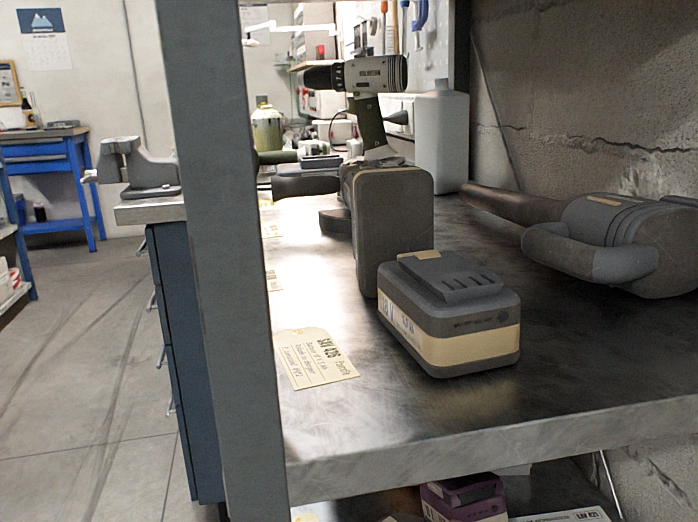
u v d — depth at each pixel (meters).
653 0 0.608
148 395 2.058
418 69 1.365
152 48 4.048
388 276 0.445
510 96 0.953
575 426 0.340
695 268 0.486
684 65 0.576
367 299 0.535
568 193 0.811
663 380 0.369
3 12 3.798
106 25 3.945
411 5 1.366
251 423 0.293
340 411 0.353
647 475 0.703
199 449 1.323
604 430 0.346
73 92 4.031
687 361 0.392
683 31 0.572
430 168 1.005
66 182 4.205
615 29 0.674
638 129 0.653
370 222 0.509
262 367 0.284
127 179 1.217
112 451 1.743
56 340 2.570
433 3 1.216
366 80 0.912
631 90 0.657
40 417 1.950
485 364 0.387
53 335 2.627
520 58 0.906
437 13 1.199
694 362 0.390
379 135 0.949
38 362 2.363
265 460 0.301
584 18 0.731
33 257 3.962
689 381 0.366
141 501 1.521
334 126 1.976
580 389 0.364
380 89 0.915
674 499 0.659
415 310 0.394
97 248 4.113
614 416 0.344
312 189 0.798
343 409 0.355
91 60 3.992
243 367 0.282
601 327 0.451
